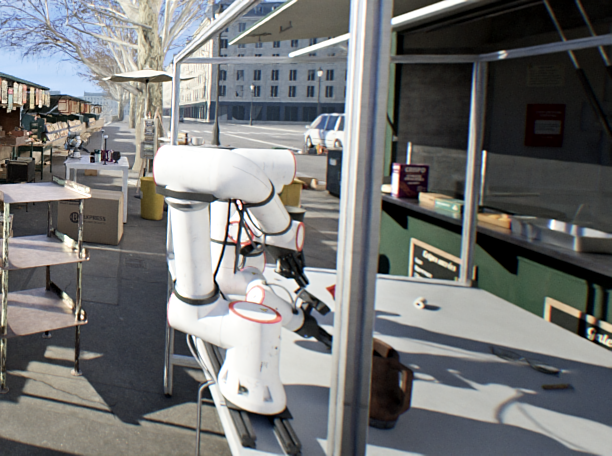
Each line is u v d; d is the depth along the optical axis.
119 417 2.022
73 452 1.809
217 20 1.223
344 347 0.513
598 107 1.698
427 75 3.120
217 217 1.398
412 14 1.182
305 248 4.669
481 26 3.029
